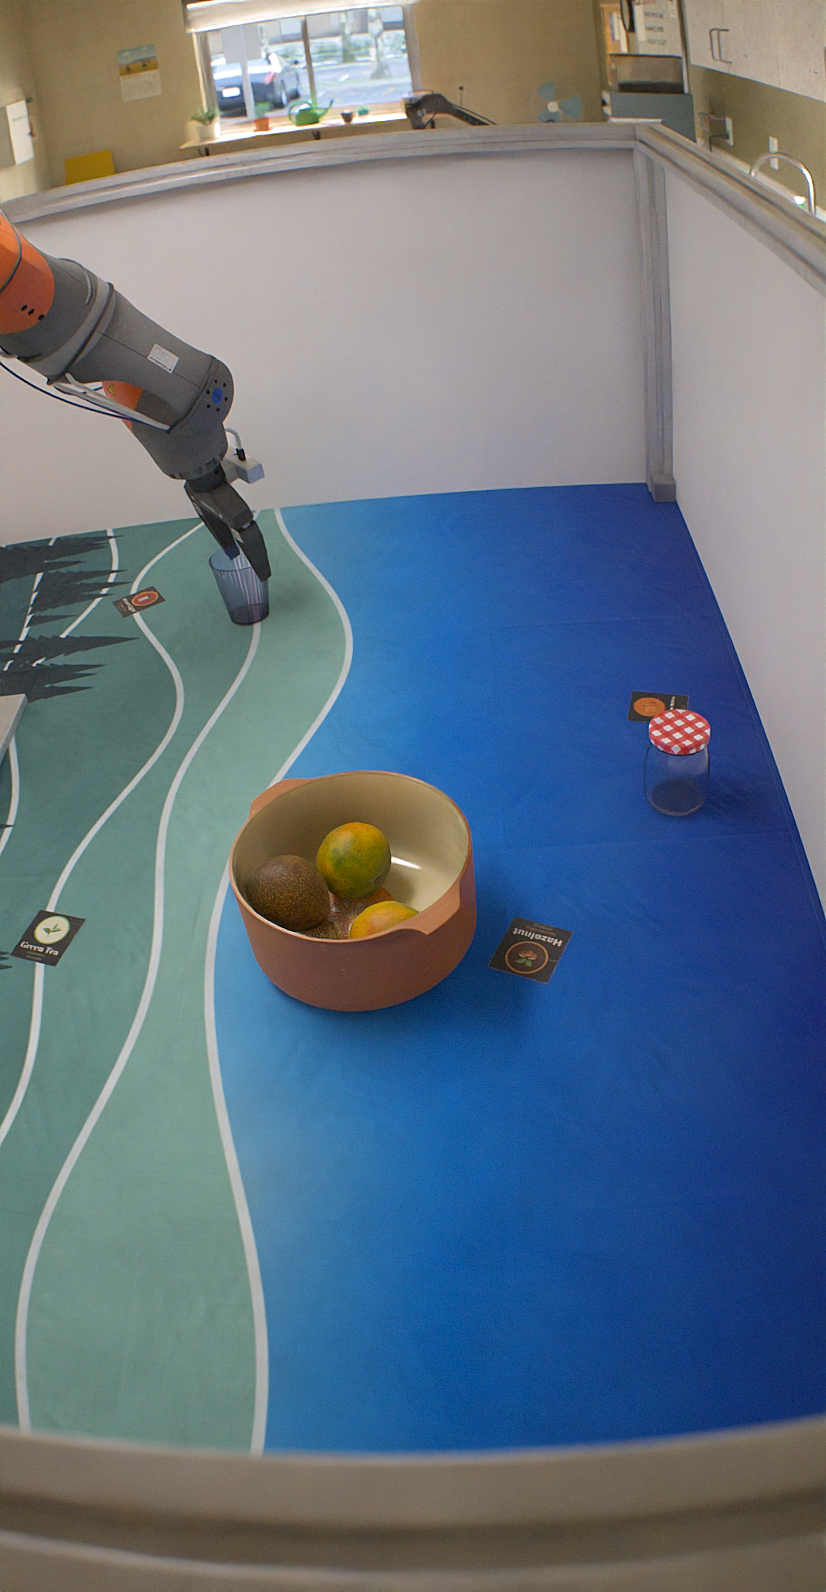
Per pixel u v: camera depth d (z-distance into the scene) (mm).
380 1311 853
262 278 1634
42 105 6337
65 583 1813
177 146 6648
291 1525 168
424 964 1055
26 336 1112
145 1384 814
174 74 6248
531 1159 948
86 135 6540
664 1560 161
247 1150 983
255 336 1704
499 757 1353
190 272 1624
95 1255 910
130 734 1468
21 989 1152
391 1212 923
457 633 1561
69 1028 1107
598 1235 885
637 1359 795
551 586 1632
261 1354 831
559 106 6107
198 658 1585
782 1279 827
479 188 1524
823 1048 993
